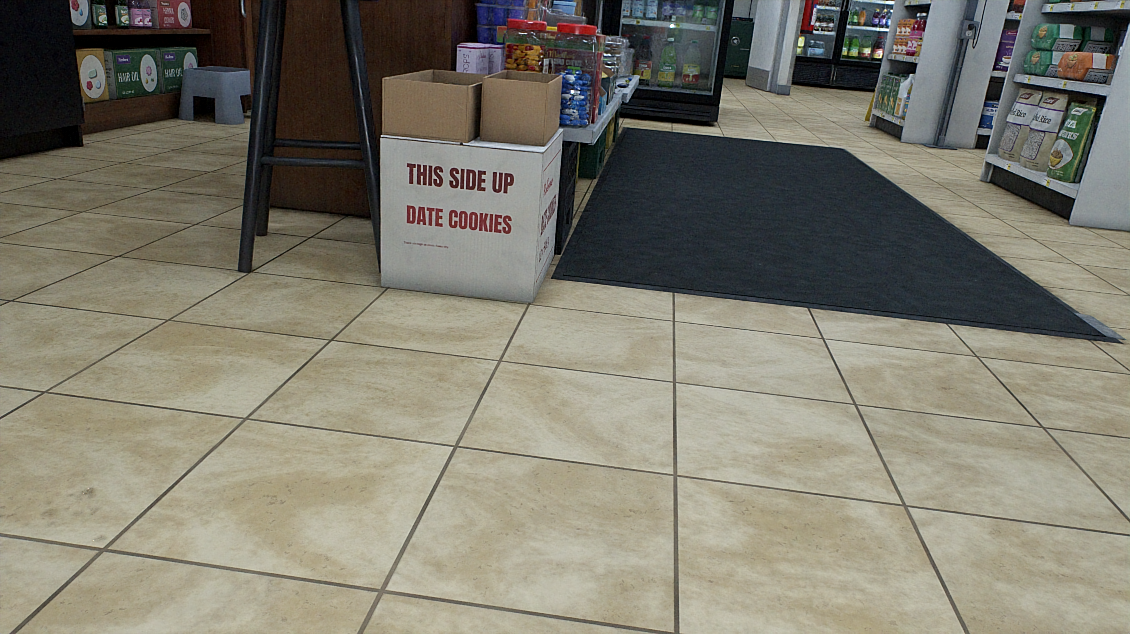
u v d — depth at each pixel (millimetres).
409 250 1675
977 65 4928
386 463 1054
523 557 894
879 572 922
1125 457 1244
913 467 1159
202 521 908
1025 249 2542
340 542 893
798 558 934
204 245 1878
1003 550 983
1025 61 3601
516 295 1686
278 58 1801
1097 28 3349
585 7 5085
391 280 1702
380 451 1081
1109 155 2886
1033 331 1776
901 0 5641
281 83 2135
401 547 893
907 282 2052
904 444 1224
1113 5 2992
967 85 4973
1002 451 1229
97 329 1380
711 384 1374
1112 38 3345
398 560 872
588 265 1962
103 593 789
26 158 2596
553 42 2036
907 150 4747
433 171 1612
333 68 2106
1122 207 2941
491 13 2228
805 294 1884
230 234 1980
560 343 1491
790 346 1574
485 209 1629
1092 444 1277
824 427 1256
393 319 1536
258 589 812
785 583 889
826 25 10135
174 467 1005
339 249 1936
